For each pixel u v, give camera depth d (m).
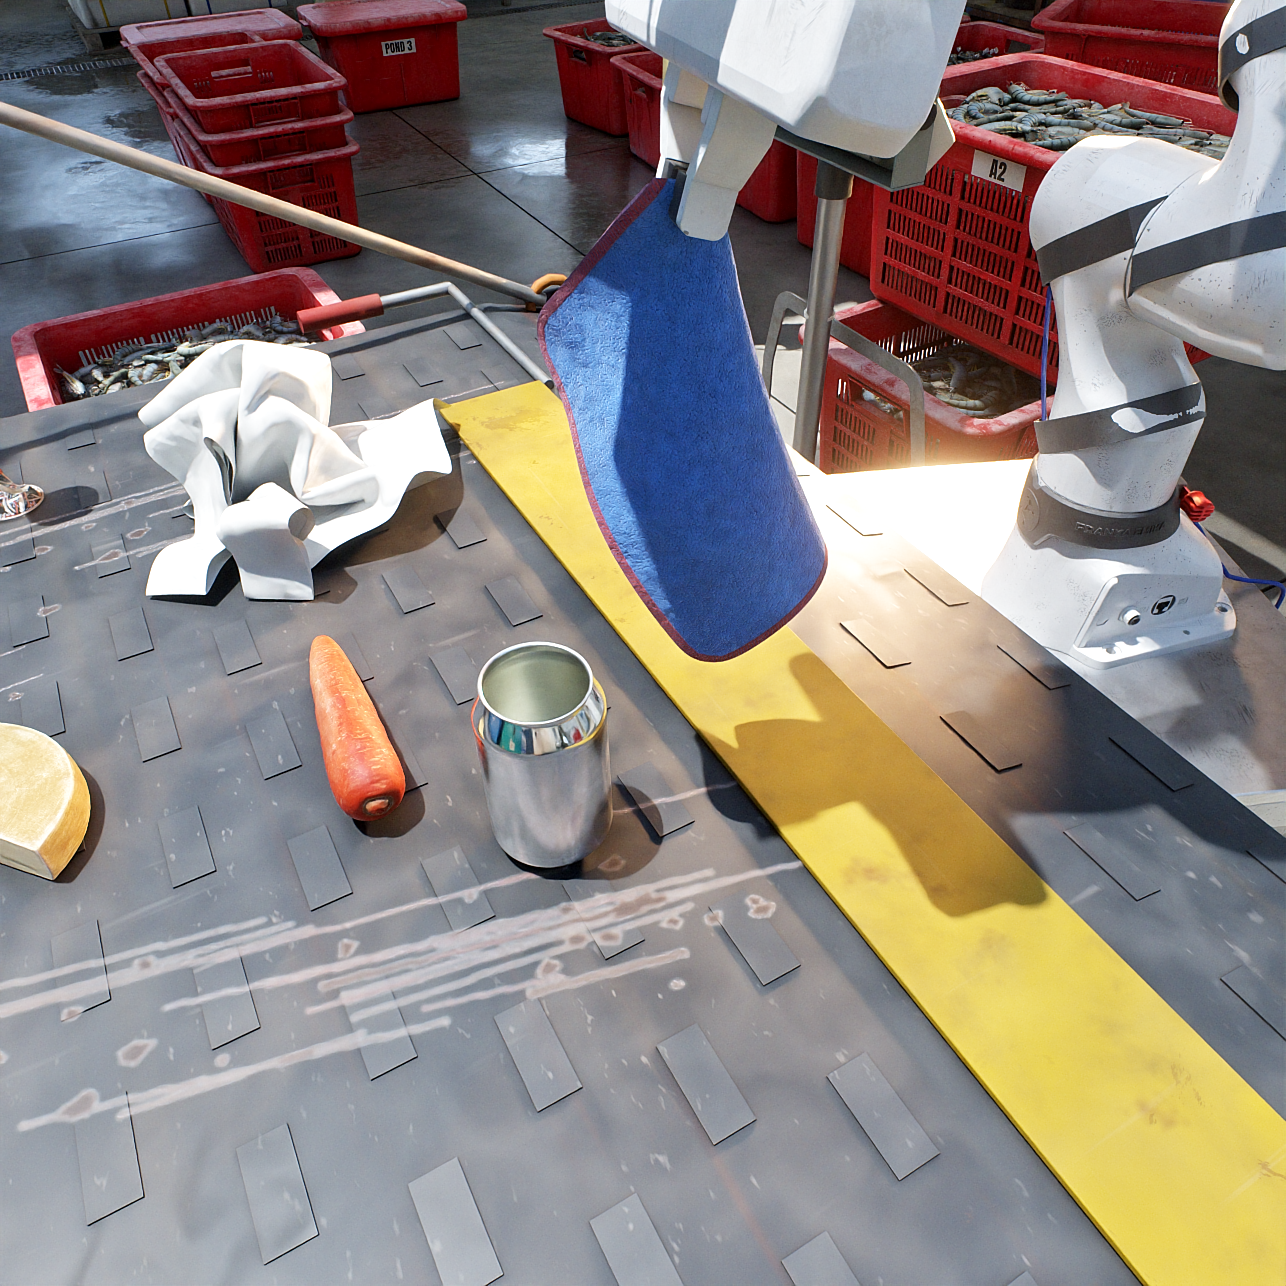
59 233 3.213
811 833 0.531
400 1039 0.456
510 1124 0.429
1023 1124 0.420
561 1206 0.405
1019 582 0.879
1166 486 0.784
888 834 0.530
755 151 0.319
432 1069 0.447
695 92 0.340
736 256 2.989
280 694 0.623
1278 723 0.811
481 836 0.541
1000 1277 0.384
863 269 2.833
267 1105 0.437
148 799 0.563
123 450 0.839
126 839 0.543
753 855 0.529
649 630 0.652
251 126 2.668
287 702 0.618
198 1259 0.393
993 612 0.736
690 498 0.405
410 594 0.691
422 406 0.787
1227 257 0.625
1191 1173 0.404
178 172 0.819
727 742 0.579
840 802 0.546
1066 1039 0.446
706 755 0.581
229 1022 0.464
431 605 0.684
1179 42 2.293
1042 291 1.417
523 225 3.202
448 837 0.541
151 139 3.946
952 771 0.569
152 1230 0.401
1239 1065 0.443
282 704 0.617
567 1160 0.418
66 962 0.488
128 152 0.794
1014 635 0.714
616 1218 0.400
